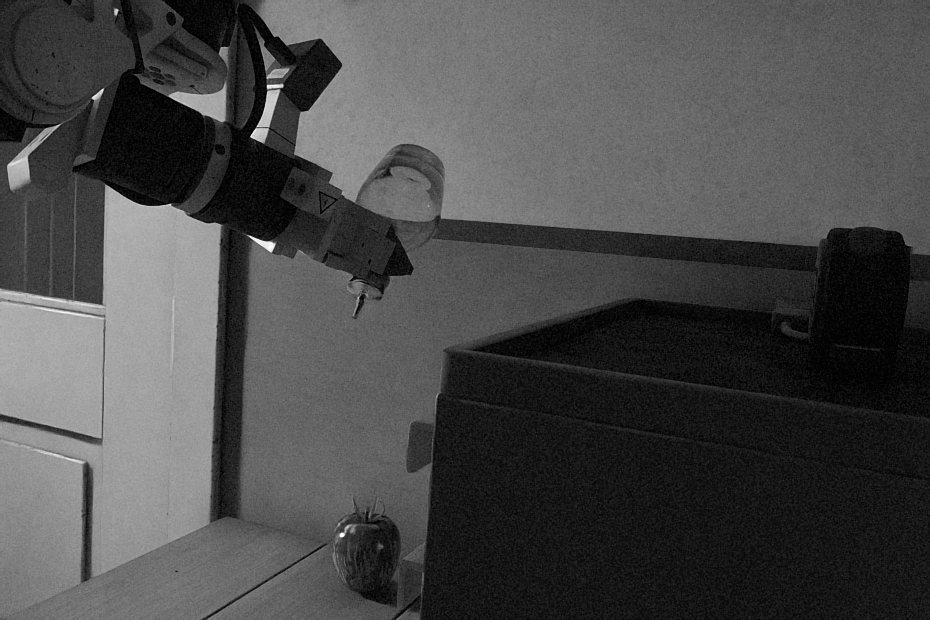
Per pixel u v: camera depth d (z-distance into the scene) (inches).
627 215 23.70
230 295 30.13
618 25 23.36
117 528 34.36
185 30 16.26
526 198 24.96
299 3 27.84
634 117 23.38
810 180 21.57
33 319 35.49
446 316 26.42
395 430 27.59
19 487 37.16
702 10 22.36
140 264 32.57
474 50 25.28
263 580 25.80
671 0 22.68
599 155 23.90
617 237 23.85
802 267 21.80
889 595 8.70
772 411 9.05
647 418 9.65
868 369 13.60
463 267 26.02
